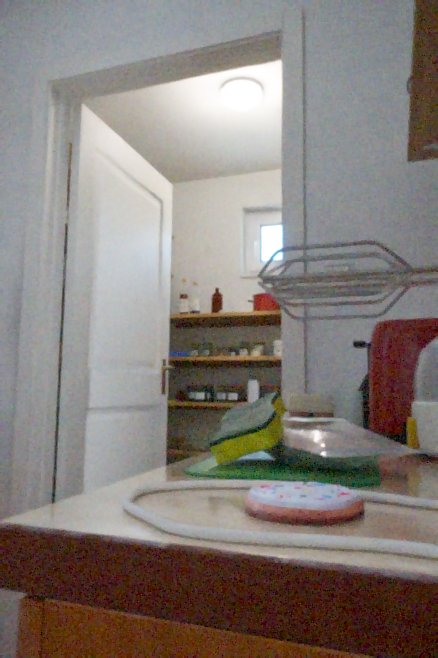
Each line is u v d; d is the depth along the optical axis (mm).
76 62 1775
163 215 2583
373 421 785
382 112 1415
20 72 1871
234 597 251
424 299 1324
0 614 1641
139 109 2875
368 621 230
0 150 1861
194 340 3708
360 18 1466
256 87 2594
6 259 1795
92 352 1955
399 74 1411
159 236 2557
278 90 2674
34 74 1832
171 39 1656
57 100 1849
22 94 1856
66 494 1770
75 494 1819
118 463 2111
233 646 249
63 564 284
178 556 262
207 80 2595
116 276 2134
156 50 1670
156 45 1673
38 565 289
